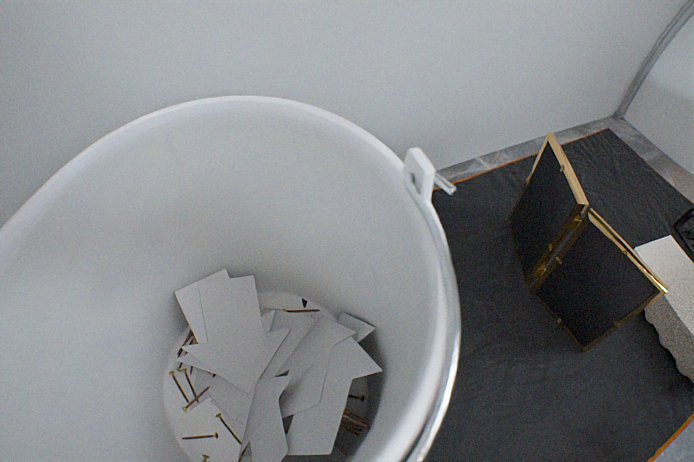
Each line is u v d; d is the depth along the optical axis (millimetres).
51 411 185
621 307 344
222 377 398
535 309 470
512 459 347
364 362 299
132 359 331
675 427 355
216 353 385
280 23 320
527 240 496
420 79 459
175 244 360
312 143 277
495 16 420
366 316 363
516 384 406
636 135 770
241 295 417
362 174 259
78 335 249
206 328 389
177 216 340
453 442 366
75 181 234
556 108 661
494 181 622
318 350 369
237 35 309
